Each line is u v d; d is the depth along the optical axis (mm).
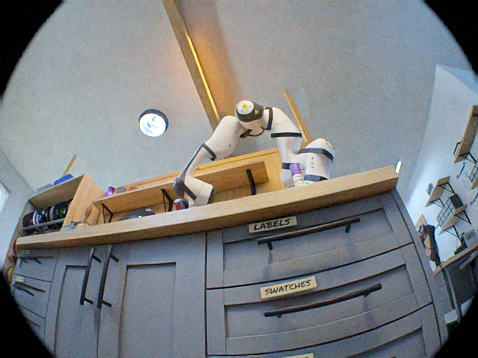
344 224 406
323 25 1448
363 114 2032
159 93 1995
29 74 1445
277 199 486
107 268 467
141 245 540
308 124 2218
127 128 2234
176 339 363
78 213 1235
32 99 1682
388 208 440
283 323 357
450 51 1212
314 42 1580
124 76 1804
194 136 2399
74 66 1588
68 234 579
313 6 1333
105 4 1222
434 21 1061
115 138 2306
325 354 290
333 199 476
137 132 2288
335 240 440
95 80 1764
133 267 508
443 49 1236
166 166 2673
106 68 1702
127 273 499
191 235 527
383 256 377
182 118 2226
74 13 1173
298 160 879
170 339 371
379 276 360
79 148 2329
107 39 1489
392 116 1978
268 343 330
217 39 1642
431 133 1890
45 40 1249
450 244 1718
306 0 1302
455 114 1373
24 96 1611
